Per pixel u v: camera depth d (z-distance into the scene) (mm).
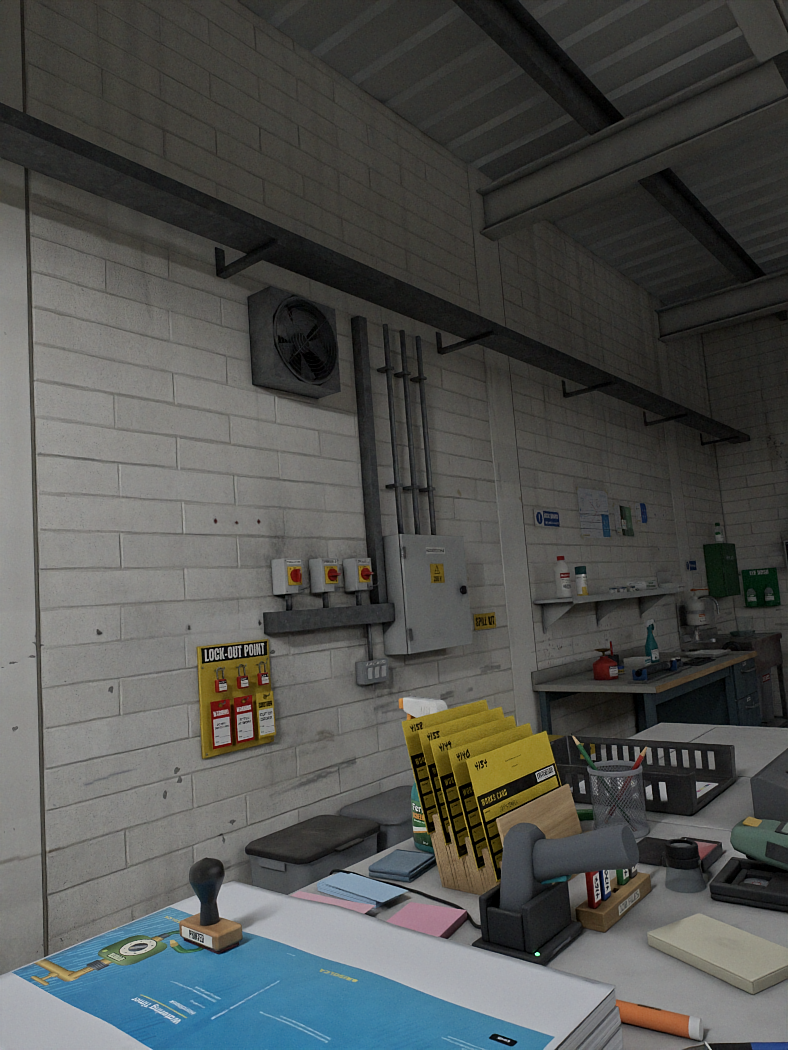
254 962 635
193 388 2608
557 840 789
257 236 2521
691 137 3529
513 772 1029
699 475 6762
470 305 4090
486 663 3784
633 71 3600
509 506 4136
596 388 4683
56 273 2271
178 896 2328
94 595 2238
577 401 4985
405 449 3488
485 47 3384
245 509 2718
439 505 3641
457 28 3245
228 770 2525
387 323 3502
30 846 2009
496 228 4209
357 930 684
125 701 2272
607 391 4854
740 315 5922
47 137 1949
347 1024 530
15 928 1956
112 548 2301
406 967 606
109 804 2195
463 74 3533
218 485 2639
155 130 2619
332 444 3113
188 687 2446
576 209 4867
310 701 2845
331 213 3293
